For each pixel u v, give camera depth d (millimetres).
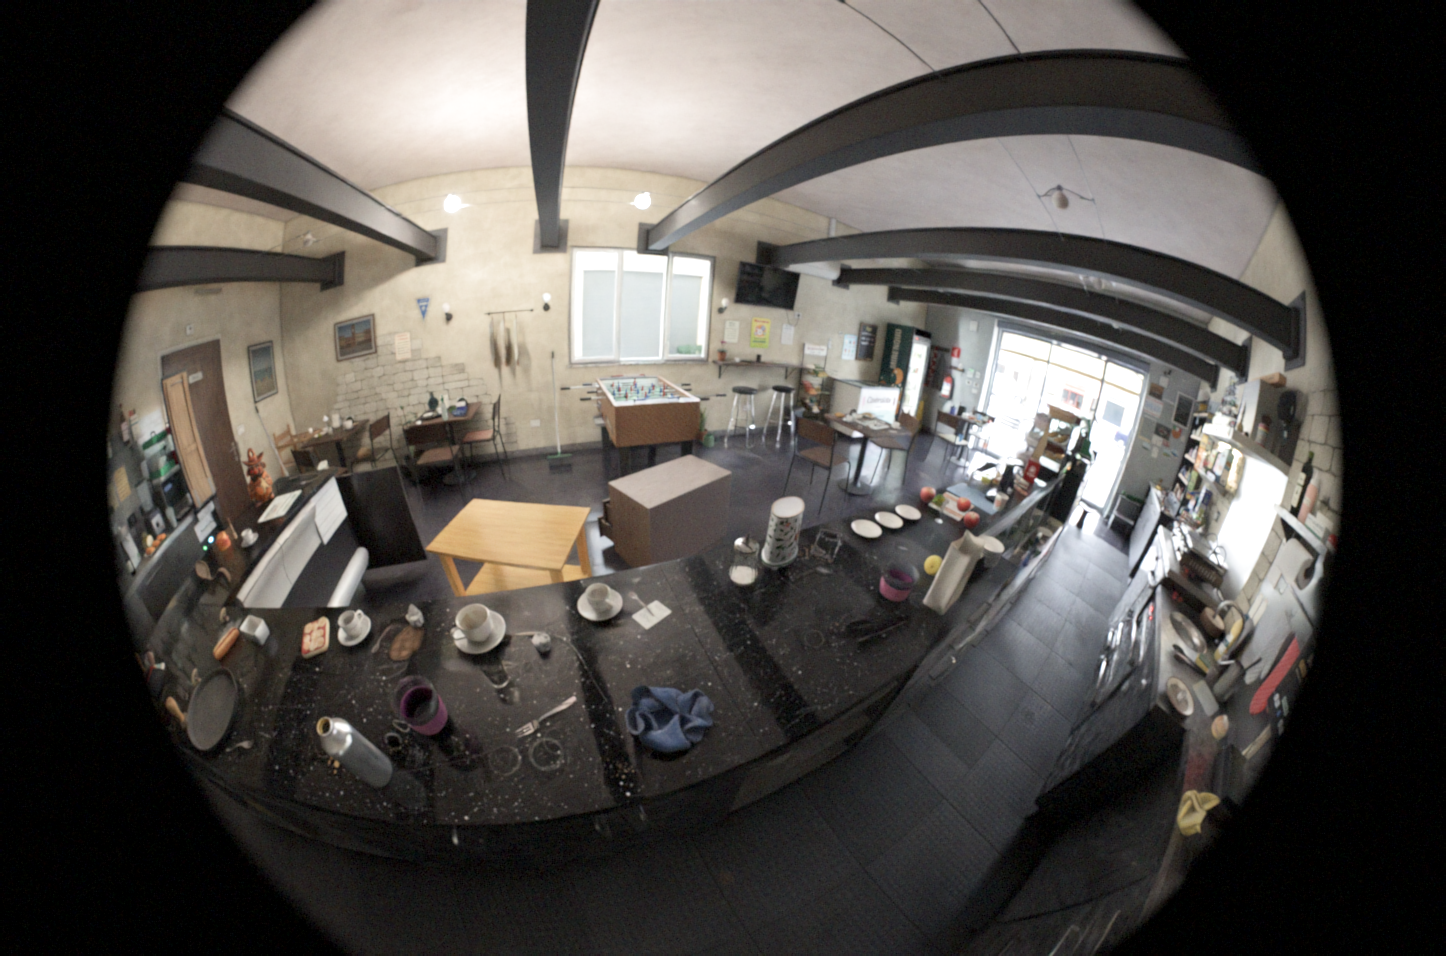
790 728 558
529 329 3342
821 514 3186
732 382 4777
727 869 710
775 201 3900
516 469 3515
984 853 560
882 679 659
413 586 1721
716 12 748
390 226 1387
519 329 3288
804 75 1275
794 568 1032
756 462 4217
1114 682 751
